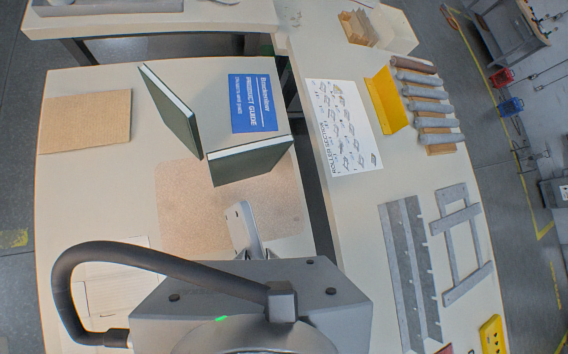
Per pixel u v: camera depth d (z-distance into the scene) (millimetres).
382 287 484
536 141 2978
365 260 485
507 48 3109
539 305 2191
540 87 2755
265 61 641
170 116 395
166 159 493
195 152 477
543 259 2444
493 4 3052
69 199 401
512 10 2878
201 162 517
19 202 898
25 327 786
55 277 62
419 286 515
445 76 2449
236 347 52
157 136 497
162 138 500
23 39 1050
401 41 763
